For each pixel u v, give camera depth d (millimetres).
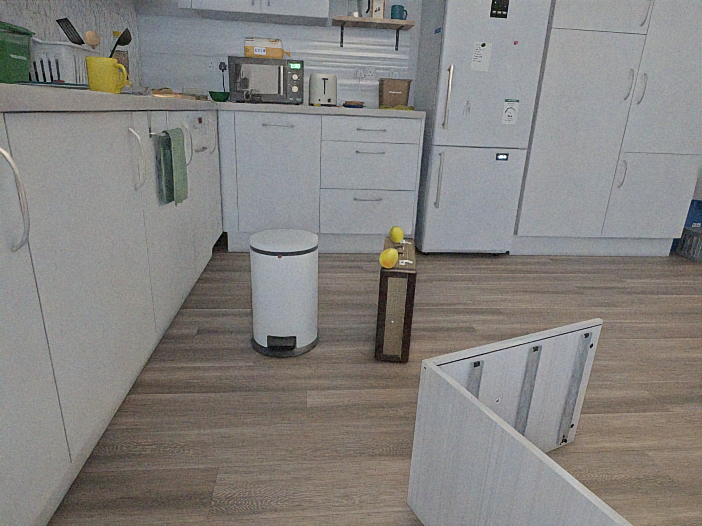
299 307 1710
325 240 2974
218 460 1208
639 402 1543
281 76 2664
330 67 3127
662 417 1469
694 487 1190
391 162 2793
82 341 1017
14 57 1376
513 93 2674
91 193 1055
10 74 1368
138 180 1358
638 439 1362
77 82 1601
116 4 2595
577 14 2625
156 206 1528
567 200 2992
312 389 1533
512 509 776
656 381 1674
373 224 2910
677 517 1097
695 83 2826
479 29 2541
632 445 1335
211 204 2456
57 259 910
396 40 3109
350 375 1624
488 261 2977
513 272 2787
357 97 3208
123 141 1241
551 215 3015
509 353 1079
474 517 872
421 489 1036
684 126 2909
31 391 825
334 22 2937
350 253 3013
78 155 992
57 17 1973
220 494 1103
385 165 2795
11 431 769
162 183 1591
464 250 3031
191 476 1153
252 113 2620
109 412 1331
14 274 774
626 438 1364
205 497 1093
